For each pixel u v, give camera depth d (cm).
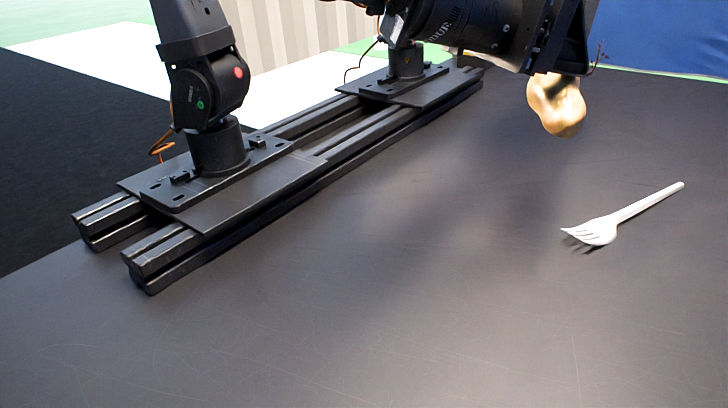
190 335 40.2
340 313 41.4
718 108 76.0
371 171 64.2
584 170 60.9
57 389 36.1
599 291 41.7
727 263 43.8
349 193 59.4
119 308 43.7
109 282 47.0
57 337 40.9
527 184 58.7
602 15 95.5
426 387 34.4
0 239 190.5
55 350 39.6
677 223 49.7
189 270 47.4
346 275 45.8
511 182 59.3
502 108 81.5
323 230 52.7
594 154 64.6
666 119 73.4
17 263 175.4
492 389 33.9
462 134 73.0
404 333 39.0
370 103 83.3
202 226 46.6
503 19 38.0
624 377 34.0
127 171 238.3
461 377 34.9
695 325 37.7
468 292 42.7
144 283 44.2
